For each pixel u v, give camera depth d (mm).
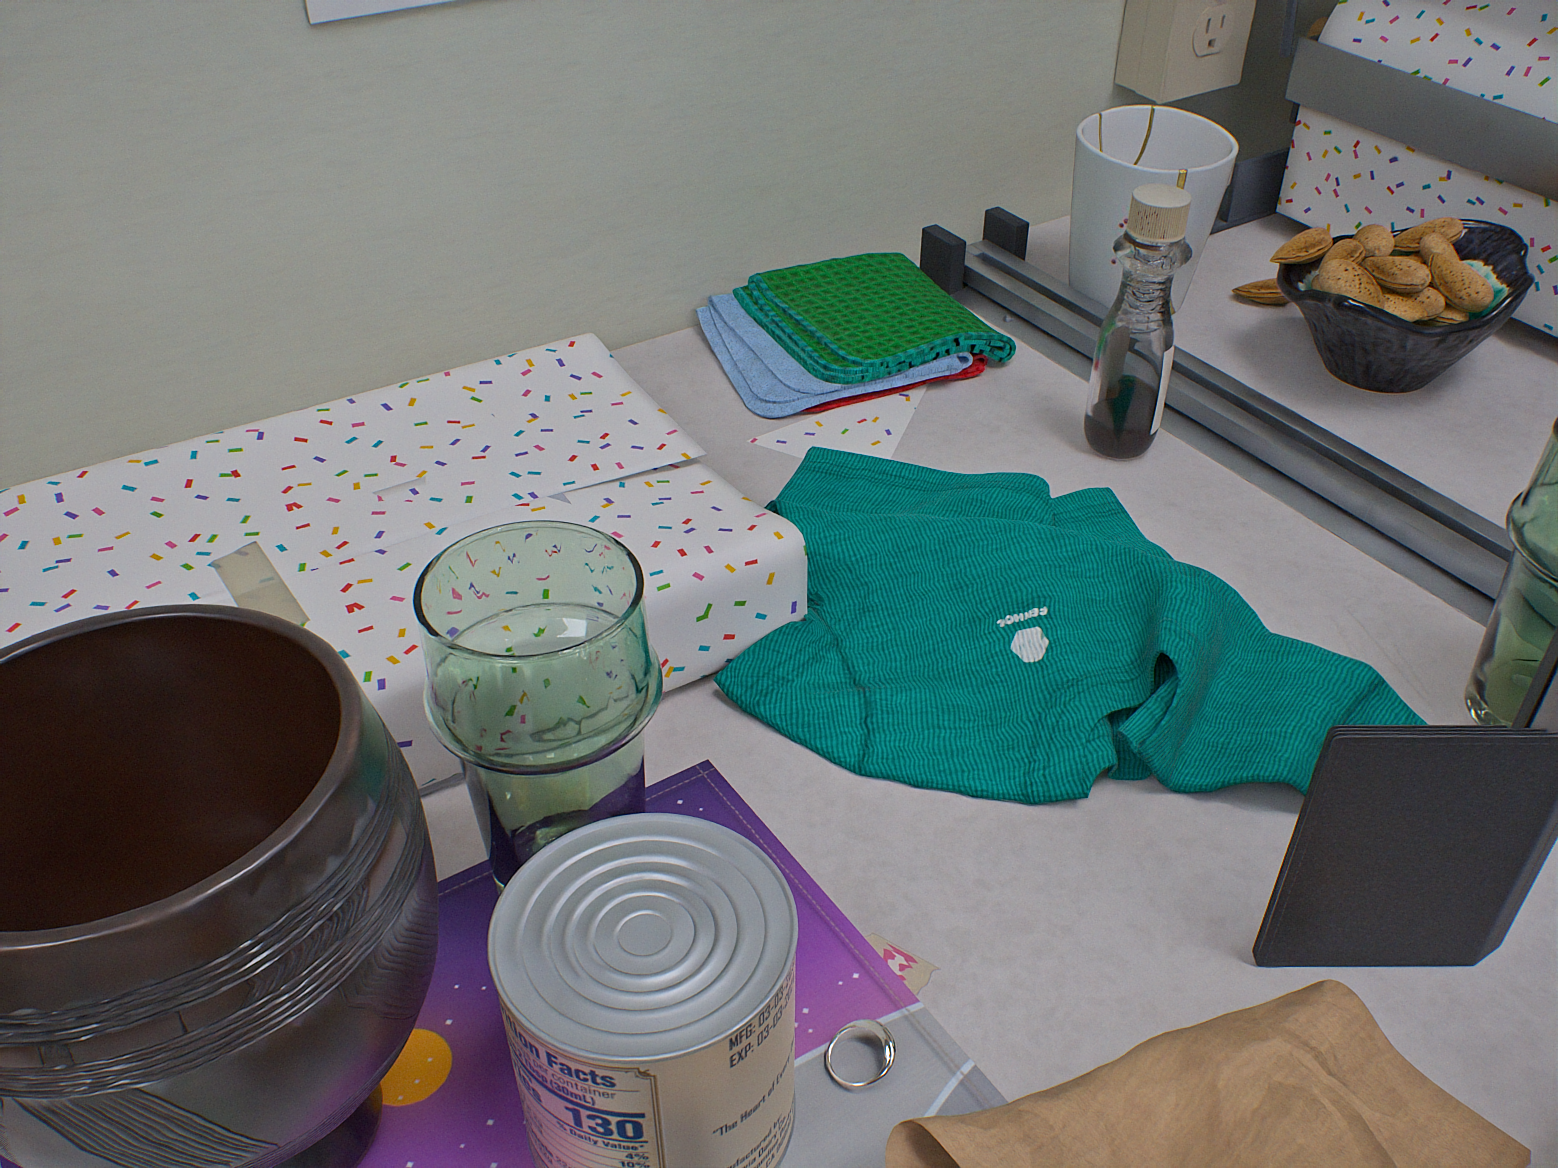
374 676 491
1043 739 546
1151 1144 413
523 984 359
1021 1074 443
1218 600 580
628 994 358
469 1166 414
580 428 626
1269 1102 411
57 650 357
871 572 619
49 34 563
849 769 543
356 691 338
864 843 516
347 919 318
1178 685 532
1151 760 527
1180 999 466
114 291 630
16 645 351
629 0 694
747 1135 385
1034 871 507
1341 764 413
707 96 748
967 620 593
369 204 675
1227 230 936
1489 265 769
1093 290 824
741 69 751
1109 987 469
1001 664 575
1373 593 636
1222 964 477
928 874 505
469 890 493
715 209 790
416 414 628
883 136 830
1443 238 759
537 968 364
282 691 380
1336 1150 398
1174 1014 461
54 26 562
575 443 616
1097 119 818
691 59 731
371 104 650
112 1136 307
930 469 703
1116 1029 456
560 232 742
